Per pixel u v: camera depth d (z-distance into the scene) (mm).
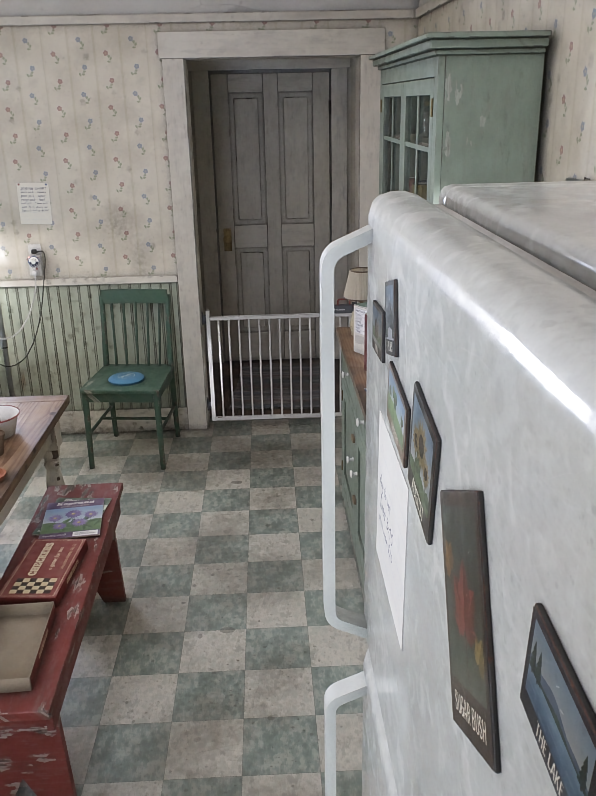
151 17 3957
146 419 4397
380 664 786
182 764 2346
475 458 391
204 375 4652
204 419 4729
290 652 2813
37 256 4326
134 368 4424
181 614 3035
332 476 823
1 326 4397
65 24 3955
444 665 481
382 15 4000
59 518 2819
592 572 251
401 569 627
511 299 357
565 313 320
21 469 2548
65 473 4222
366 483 851
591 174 1968
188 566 3349
